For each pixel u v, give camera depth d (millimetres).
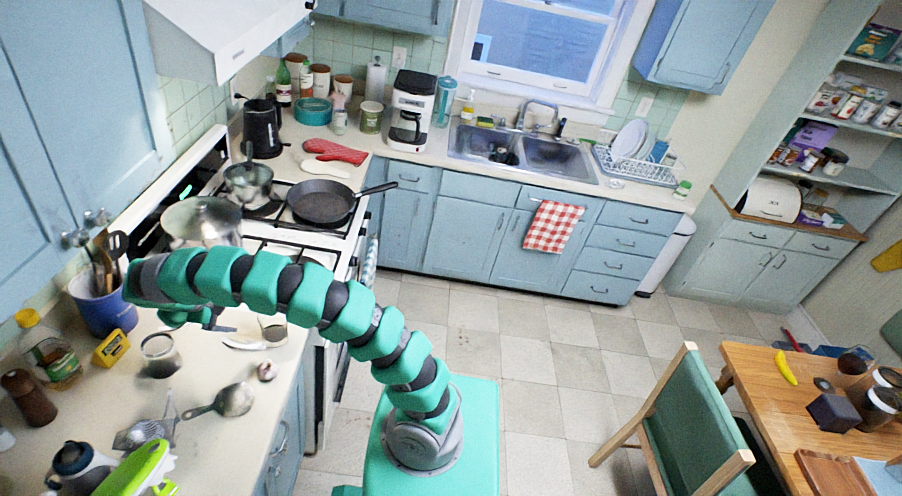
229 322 1318
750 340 3027
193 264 758
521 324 2771
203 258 765
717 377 2720
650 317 3026
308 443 1874
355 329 786
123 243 1113
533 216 2486
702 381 1481
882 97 2452
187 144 1705
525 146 2707
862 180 2664
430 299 2795
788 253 2873
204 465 1012
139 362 1171
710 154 2844
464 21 2419
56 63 677
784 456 1492
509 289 2973
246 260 761
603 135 2781
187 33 866
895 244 2571
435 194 2450
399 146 2252
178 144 1642
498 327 2719
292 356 1270
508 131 2677
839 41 2170
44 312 1130
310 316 764
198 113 1745
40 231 703
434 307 2751
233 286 745
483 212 2485
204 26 915
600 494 2049
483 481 971
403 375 836
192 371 1180
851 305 2824
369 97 2536
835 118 2393
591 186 2348
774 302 3150
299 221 1762
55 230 723
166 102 1519
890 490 1462
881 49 2163
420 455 920
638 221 2428
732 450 1316
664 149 2581
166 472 987
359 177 2024
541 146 2705
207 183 1713
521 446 2163
